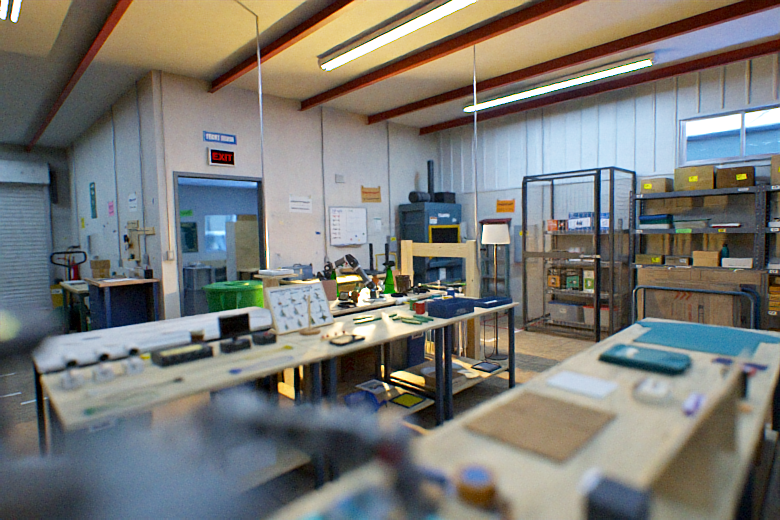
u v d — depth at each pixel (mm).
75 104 5761
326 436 707
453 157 7654
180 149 4805
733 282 3640
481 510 1010
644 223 5226
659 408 1552
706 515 980
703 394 1669
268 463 2285
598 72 4802
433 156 7851
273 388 2873
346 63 4568
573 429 1393
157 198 4693
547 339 5409
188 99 4852
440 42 4106
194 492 198
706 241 5088
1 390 668
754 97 4713
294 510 1032
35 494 244
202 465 212
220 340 2745
